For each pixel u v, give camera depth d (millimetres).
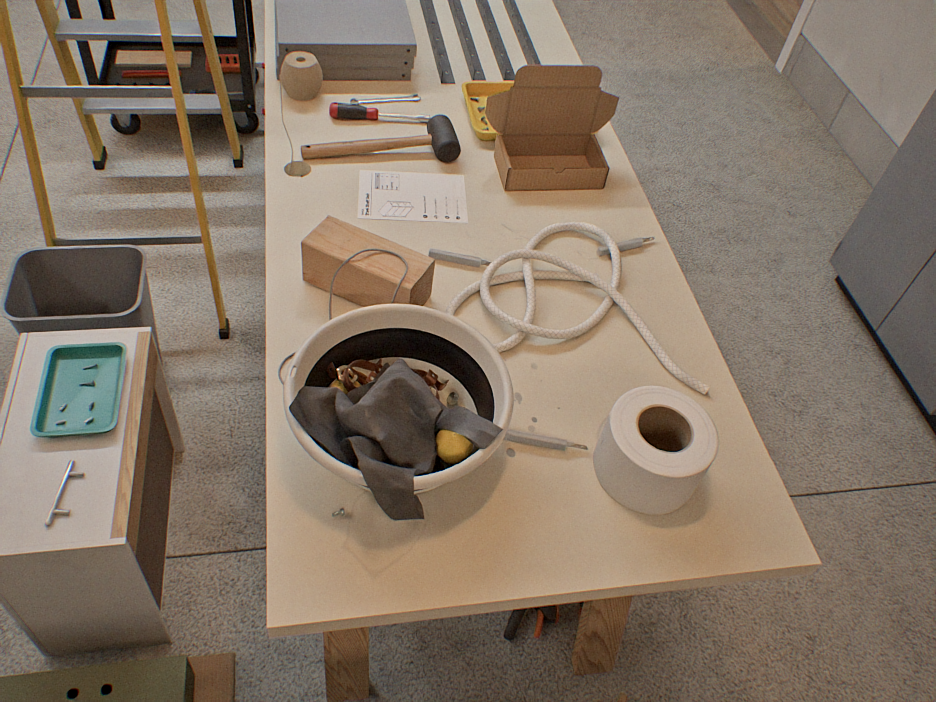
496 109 1568
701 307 2551
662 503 1110
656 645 1808
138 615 1575
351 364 1151
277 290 1346
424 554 1060
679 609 1871
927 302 2213
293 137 1630
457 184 1584
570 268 1411
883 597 1947
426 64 1869
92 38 2173
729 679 1775
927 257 2204
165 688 1523
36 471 1425
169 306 2318
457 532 1086
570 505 1132
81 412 1511
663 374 1313
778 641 1845
